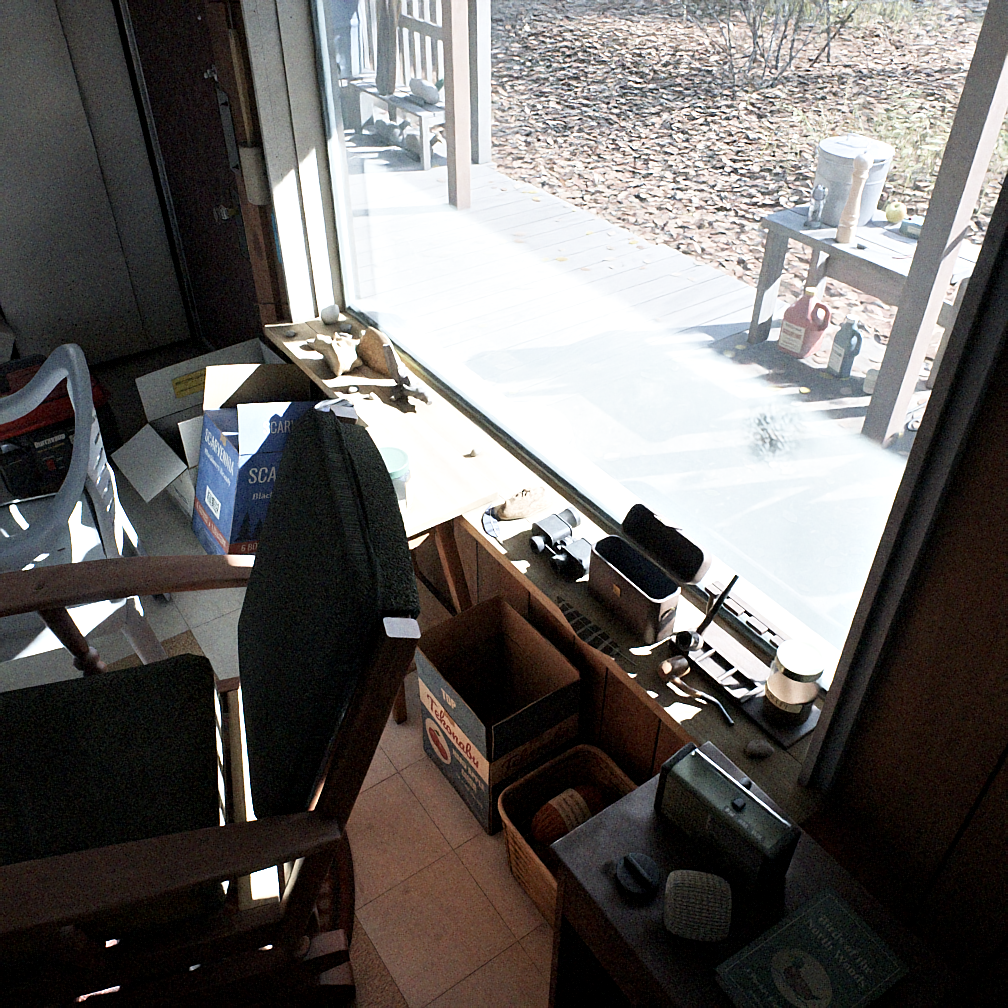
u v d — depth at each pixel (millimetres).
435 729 1916
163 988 1473
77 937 1275
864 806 1278
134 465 2520
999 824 1087
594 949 1220
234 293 2916
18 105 2787
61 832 1381
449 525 1849
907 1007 1039
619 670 1515
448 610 2331
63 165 2943
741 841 1109
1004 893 1120
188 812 1412
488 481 1871
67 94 2847
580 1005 1541
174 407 2646
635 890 1130
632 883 1137
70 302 3177
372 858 1846
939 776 1140
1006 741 1035
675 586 1518
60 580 1576
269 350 2670
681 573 1548
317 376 2248
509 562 1717
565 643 1867
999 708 1027
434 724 1909
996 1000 1198
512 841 1711
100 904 1127
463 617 1890
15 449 2669
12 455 2644
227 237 2766
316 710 1175
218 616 2381
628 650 1539
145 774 1464
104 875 1157
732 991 1023
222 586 1624
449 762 1919
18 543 1621
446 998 1634
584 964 1444
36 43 2732
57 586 1564
